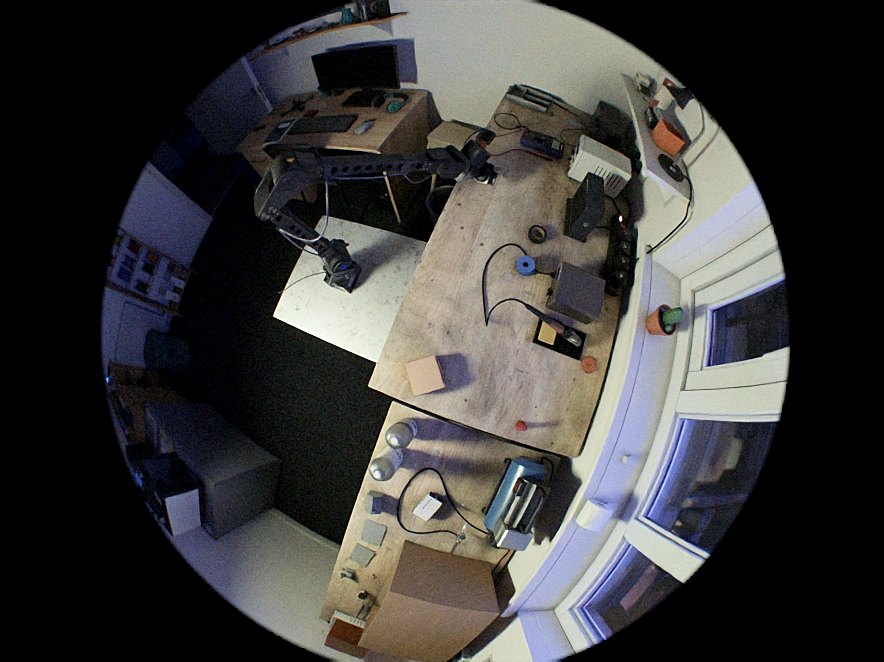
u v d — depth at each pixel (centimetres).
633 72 52.4
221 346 168.5
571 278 69.6
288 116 117.2
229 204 191.5
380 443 81.2
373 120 111.1
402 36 74.9
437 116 137.8
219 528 82.3
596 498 53.8
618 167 68.2
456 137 128.8
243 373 165.0
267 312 171.9
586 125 91.3
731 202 27.0
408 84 113.9
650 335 60.2
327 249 71.1
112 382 77.9
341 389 162.9
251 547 93.6
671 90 20.5
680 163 44.7
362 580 71.5
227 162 205.0
